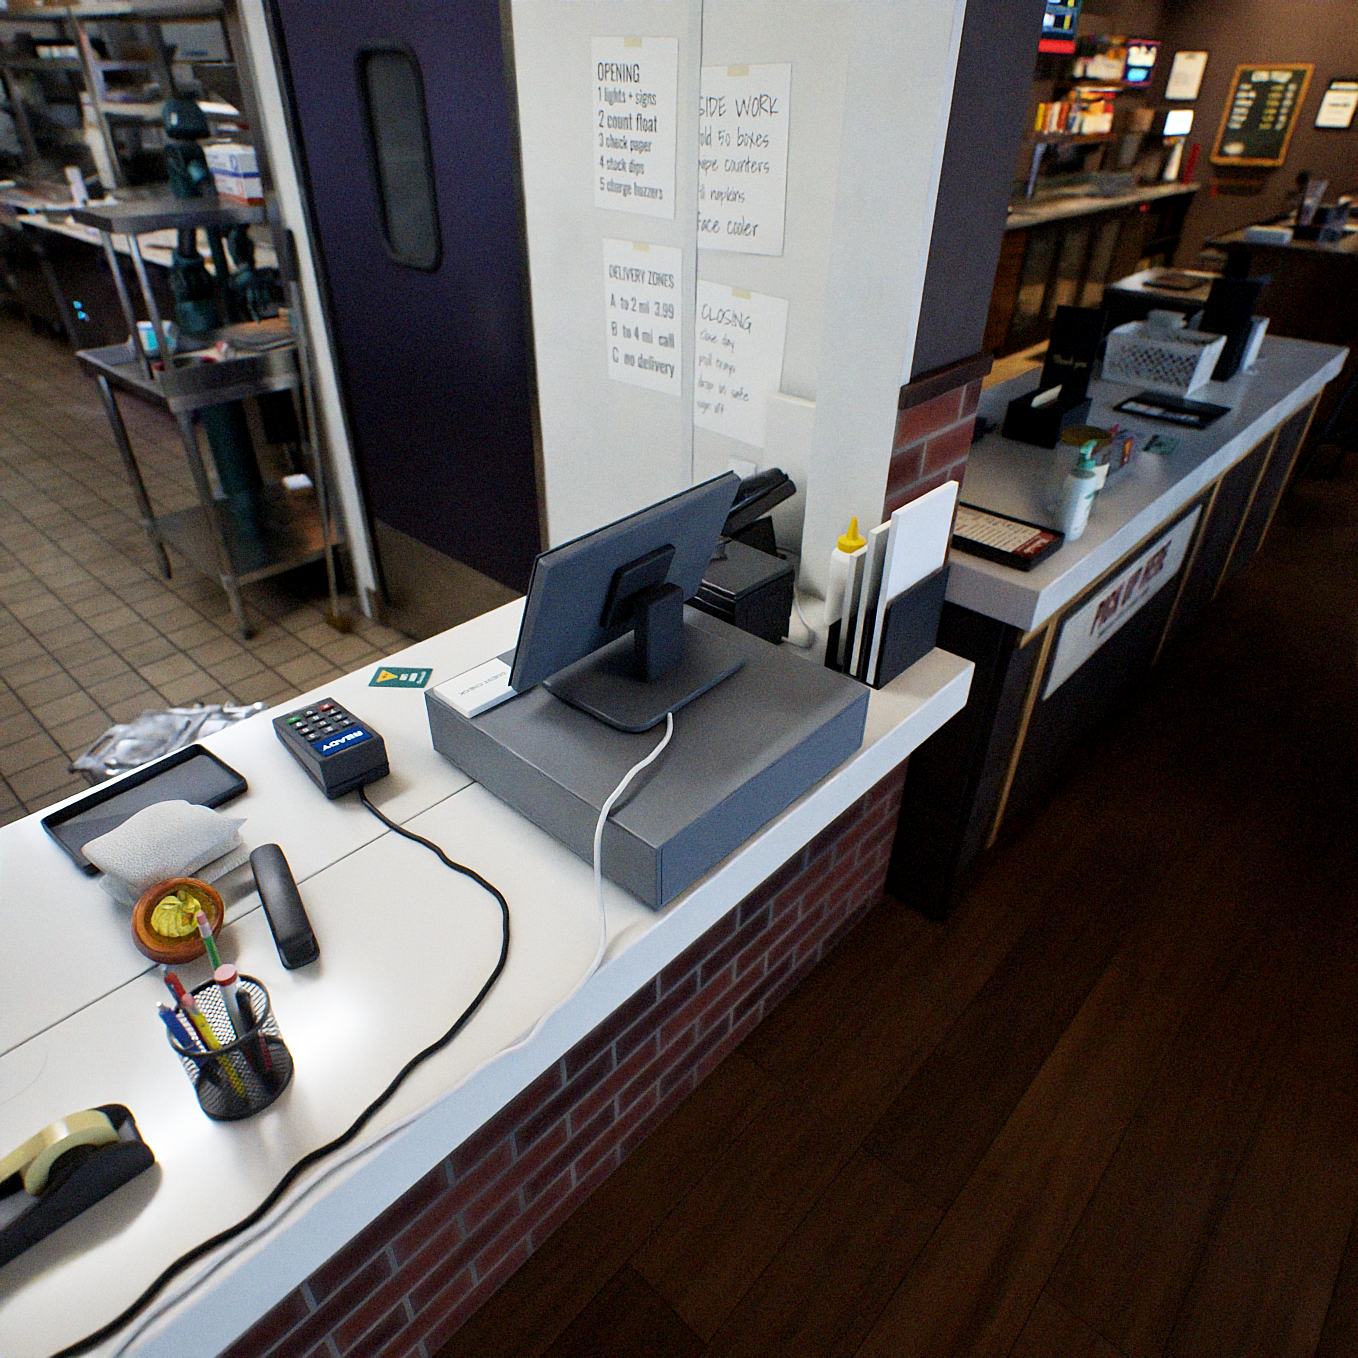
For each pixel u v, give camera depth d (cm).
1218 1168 169.7
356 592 331.7
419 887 103.9
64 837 109.3
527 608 104.0
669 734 110.1
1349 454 496.5
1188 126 800.0
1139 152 771.6
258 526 342.3
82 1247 71.9
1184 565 266.8
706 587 136.7
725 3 146.7
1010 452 224.1
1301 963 209.4
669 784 103.4
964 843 204.2
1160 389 269.9
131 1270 70.6
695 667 120.9
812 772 116.5
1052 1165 169.8
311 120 238.6
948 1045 190.5
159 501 421.8
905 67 116.6
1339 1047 191.3
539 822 110.7
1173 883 229.8
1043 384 248.5
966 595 174.2
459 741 116.9
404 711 132.3
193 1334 69.9
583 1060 142.7
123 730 238.9
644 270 180.3
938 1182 166.9
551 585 101.0
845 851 193.2
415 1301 133.0
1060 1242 158.6
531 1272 153.5
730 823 105.1
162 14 468.0
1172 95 798.2
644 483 205.4
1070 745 246.8
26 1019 88.9
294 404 418.7
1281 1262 156.4
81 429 503.1
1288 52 736.5
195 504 419.4
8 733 274.7
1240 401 262.3
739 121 153.3
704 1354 144.0
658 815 99.1
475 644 148.0
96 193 566.6
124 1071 84.5
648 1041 157.5
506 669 120.6
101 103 522.7
